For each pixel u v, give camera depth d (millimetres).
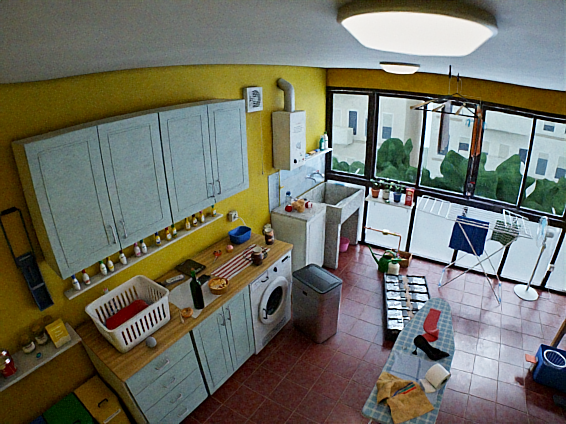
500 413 1948
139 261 2186
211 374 2197
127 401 1691
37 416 1564
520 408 1959
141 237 1805
